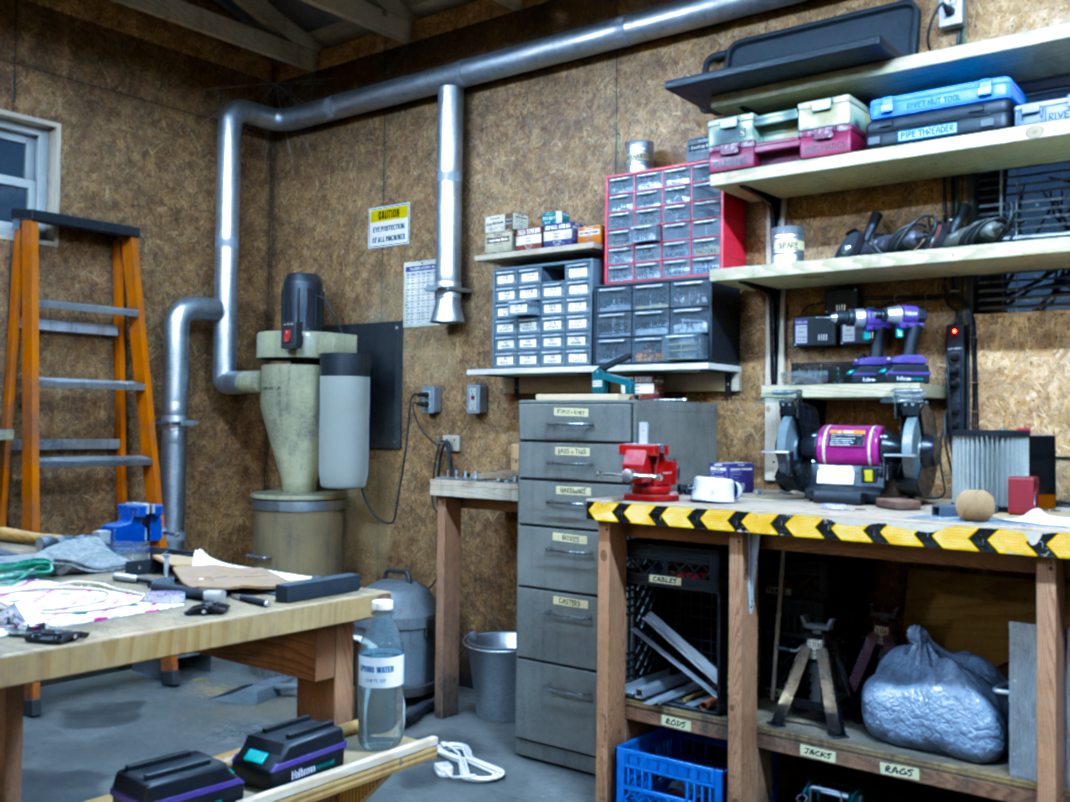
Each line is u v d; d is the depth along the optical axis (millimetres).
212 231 4723
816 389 3016
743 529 2549
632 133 3742
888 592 3131
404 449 4405
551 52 3829
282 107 4971
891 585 3126
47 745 3359
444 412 4269
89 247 4257
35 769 3128
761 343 3409
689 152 3457
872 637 2846
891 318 2929
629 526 2893
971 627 2932
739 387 3435
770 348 3363
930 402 3071
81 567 1736
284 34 4670
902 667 2544
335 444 4191
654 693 2899
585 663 3127
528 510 3277
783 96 3081
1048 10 2904
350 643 1592
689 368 3304
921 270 2916
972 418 2982
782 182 3137
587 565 3133
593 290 3635
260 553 4307
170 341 4364
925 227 2887
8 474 3934
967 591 2968
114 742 3397
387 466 4465
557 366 3714
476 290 4180
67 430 4179
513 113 4087
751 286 3219
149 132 4475
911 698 2447
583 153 3873
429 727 3606
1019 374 2913
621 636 2871
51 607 1392
